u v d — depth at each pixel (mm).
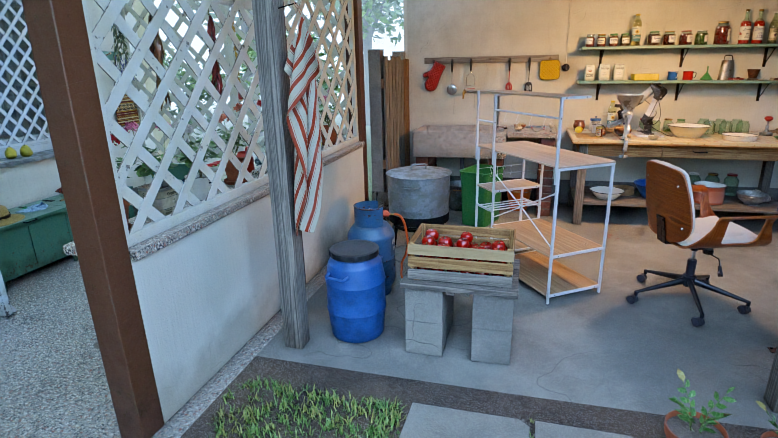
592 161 2829
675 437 1657
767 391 2039
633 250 3761
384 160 4480
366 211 2947
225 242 2373
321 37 3413
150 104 1898
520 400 2120
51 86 1510
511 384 2229
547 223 3463
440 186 3462
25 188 3813
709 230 2690
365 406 2110
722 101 4407
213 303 2307
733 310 2816
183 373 2120
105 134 1646
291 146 2293
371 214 2952
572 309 2890
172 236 1968
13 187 3718
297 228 2326
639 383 2204
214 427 2002
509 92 3076
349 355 2490
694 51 4350
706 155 3939
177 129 2055
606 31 4497
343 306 2521
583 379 2247
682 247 2649
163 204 2169
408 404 2116
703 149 3932
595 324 2717
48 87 1514
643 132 4245
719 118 4454
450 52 4931
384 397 2165
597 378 2251
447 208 3599
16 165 3730
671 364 2334
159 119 1959
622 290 3110
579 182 4281
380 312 2591
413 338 2467
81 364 2454
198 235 2168
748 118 4389
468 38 4845
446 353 2485
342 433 1952
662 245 3846
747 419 1953
